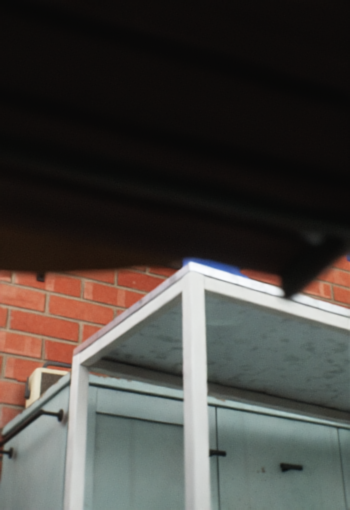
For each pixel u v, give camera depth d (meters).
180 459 1.760
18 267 0.467
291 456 1.901
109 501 1.637
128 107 0.327
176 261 0.461
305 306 1.368
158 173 0.333
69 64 0.304
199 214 0.403
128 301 2.421
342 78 0.313
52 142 0.346
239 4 0.279
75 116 0.336
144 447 1.730
